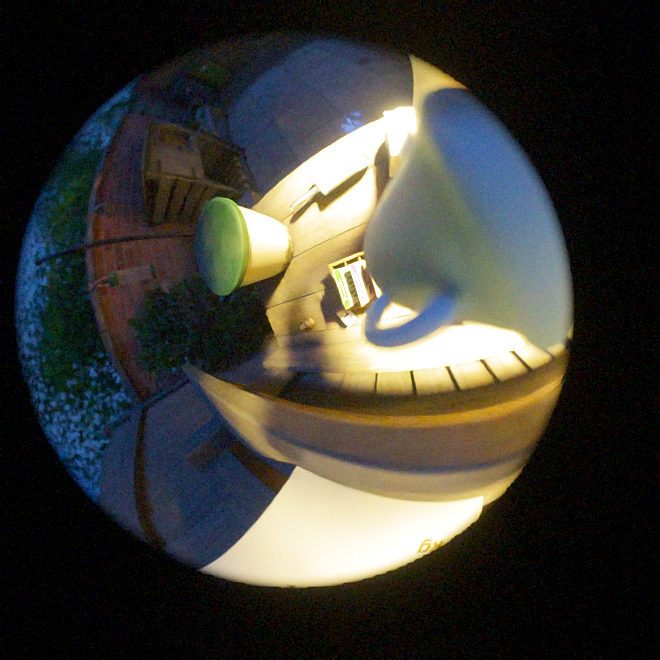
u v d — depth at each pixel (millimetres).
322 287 355
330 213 280
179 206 764
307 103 592
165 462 187
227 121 1029
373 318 53
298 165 946
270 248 273
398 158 126
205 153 883
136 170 544
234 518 82
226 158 1151
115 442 203
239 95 735
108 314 480
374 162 186
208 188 755
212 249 257
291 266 384
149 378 612
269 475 170
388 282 52
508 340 80
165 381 691
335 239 296
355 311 327
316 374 478
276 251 295
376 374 354
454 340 168
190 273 1005
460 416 71
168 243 869
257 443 99
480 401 99
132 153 446
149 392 584
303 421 58
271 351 861
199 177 647
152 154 360
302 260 360
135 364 567
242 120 942
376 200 219
